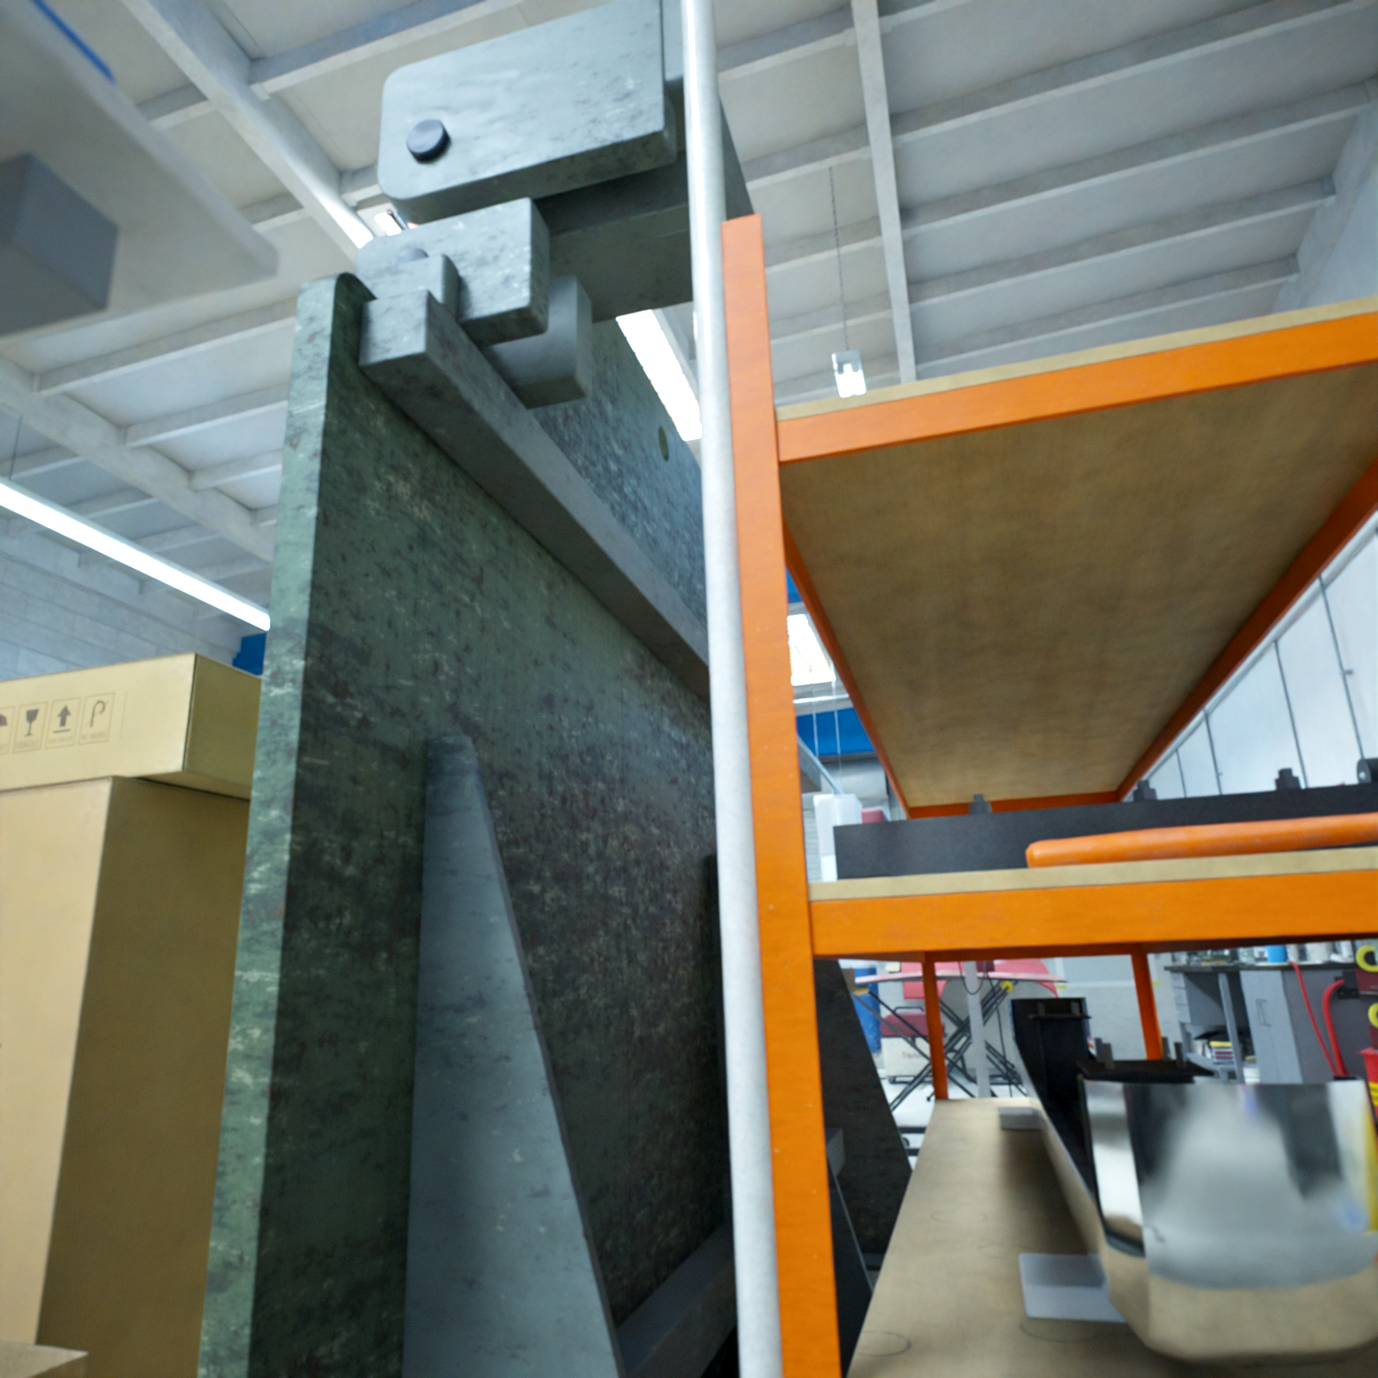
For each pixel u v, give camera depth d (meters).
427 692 1.209
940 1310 0.990
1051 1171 1.631
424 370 1.147
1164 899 0.648
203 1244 1.627
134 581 8.119
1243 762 7.859
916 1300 1.023
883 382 6.409
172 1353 1.548
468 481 1.383
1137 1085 0.692
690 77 1.149
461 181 1.345
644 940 1.897
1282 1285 0.642
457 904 1.128
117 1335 1.465
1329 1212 0.643
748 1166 0.813
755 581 0.787
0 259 0.273
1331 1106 0.660
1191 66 4.316
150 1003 1.590
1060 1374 0.826
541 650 1.568
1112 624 1.352
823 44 3.920
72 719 1.681
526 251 1.253
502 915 1.109
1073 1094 2.035
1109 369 0.755
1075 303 5.810
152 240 0.350
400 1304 1.018
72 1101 1.446
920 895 0.694
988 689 1.648
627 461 2.144
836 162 4.492
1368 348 0.706
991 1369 0.841
